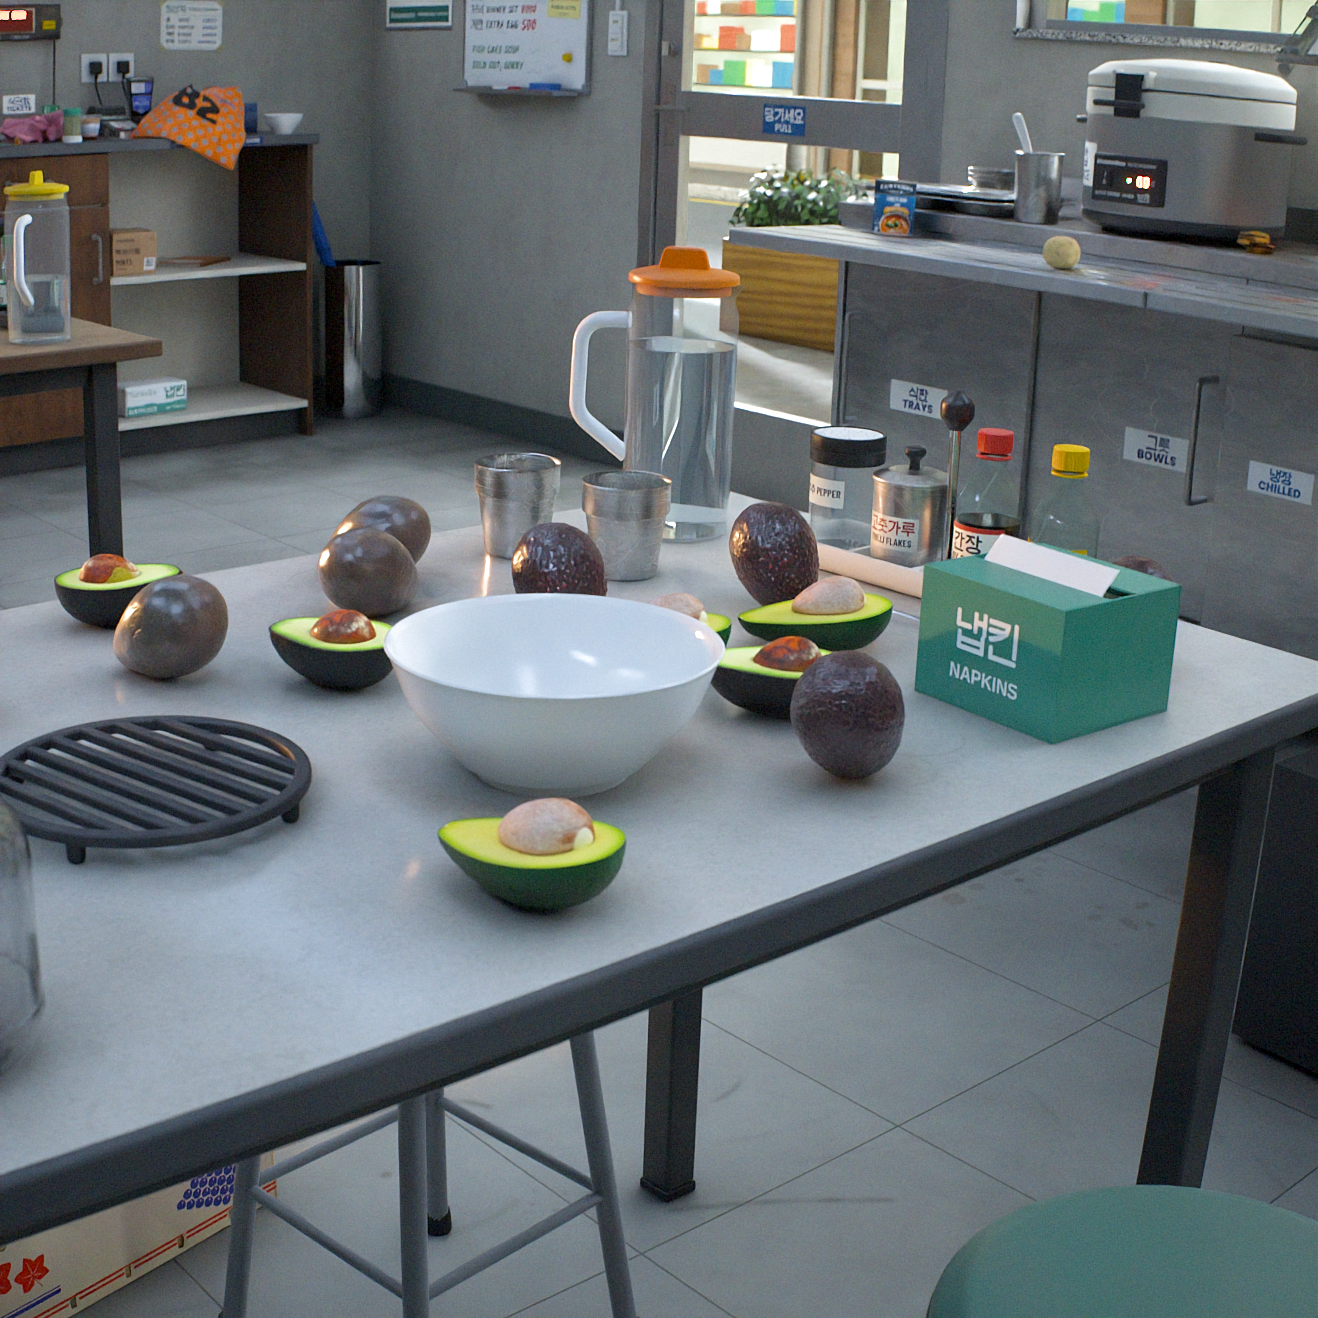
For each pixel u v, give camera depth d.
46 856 0.974
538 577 1.339
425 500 5.077
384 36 6.098
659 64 5.142
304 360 5.813
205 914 0.919
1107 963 2.577
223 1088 0.763
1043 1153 2.108
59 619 1.380
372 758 1.133
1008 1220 1.181
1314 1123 2.168
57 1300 1.720
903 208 3.792
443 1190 1.898
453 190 5.956
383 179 6.244
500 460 1.615
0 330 2.815
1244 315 2.957
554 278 5.649
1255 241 3.350
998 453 1.467
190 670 1.238
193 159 5.815
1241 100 3.339
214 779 1.042
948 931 2.665
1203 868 1.396
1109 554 3.703
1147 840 3.001
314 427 6.009
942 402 1.494
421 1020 0.829
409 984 0.861
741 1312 1.815
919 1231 1.956
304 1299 1.800
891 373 4.021
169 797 1.061
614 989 0.888
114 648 1.259
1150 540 3.621
